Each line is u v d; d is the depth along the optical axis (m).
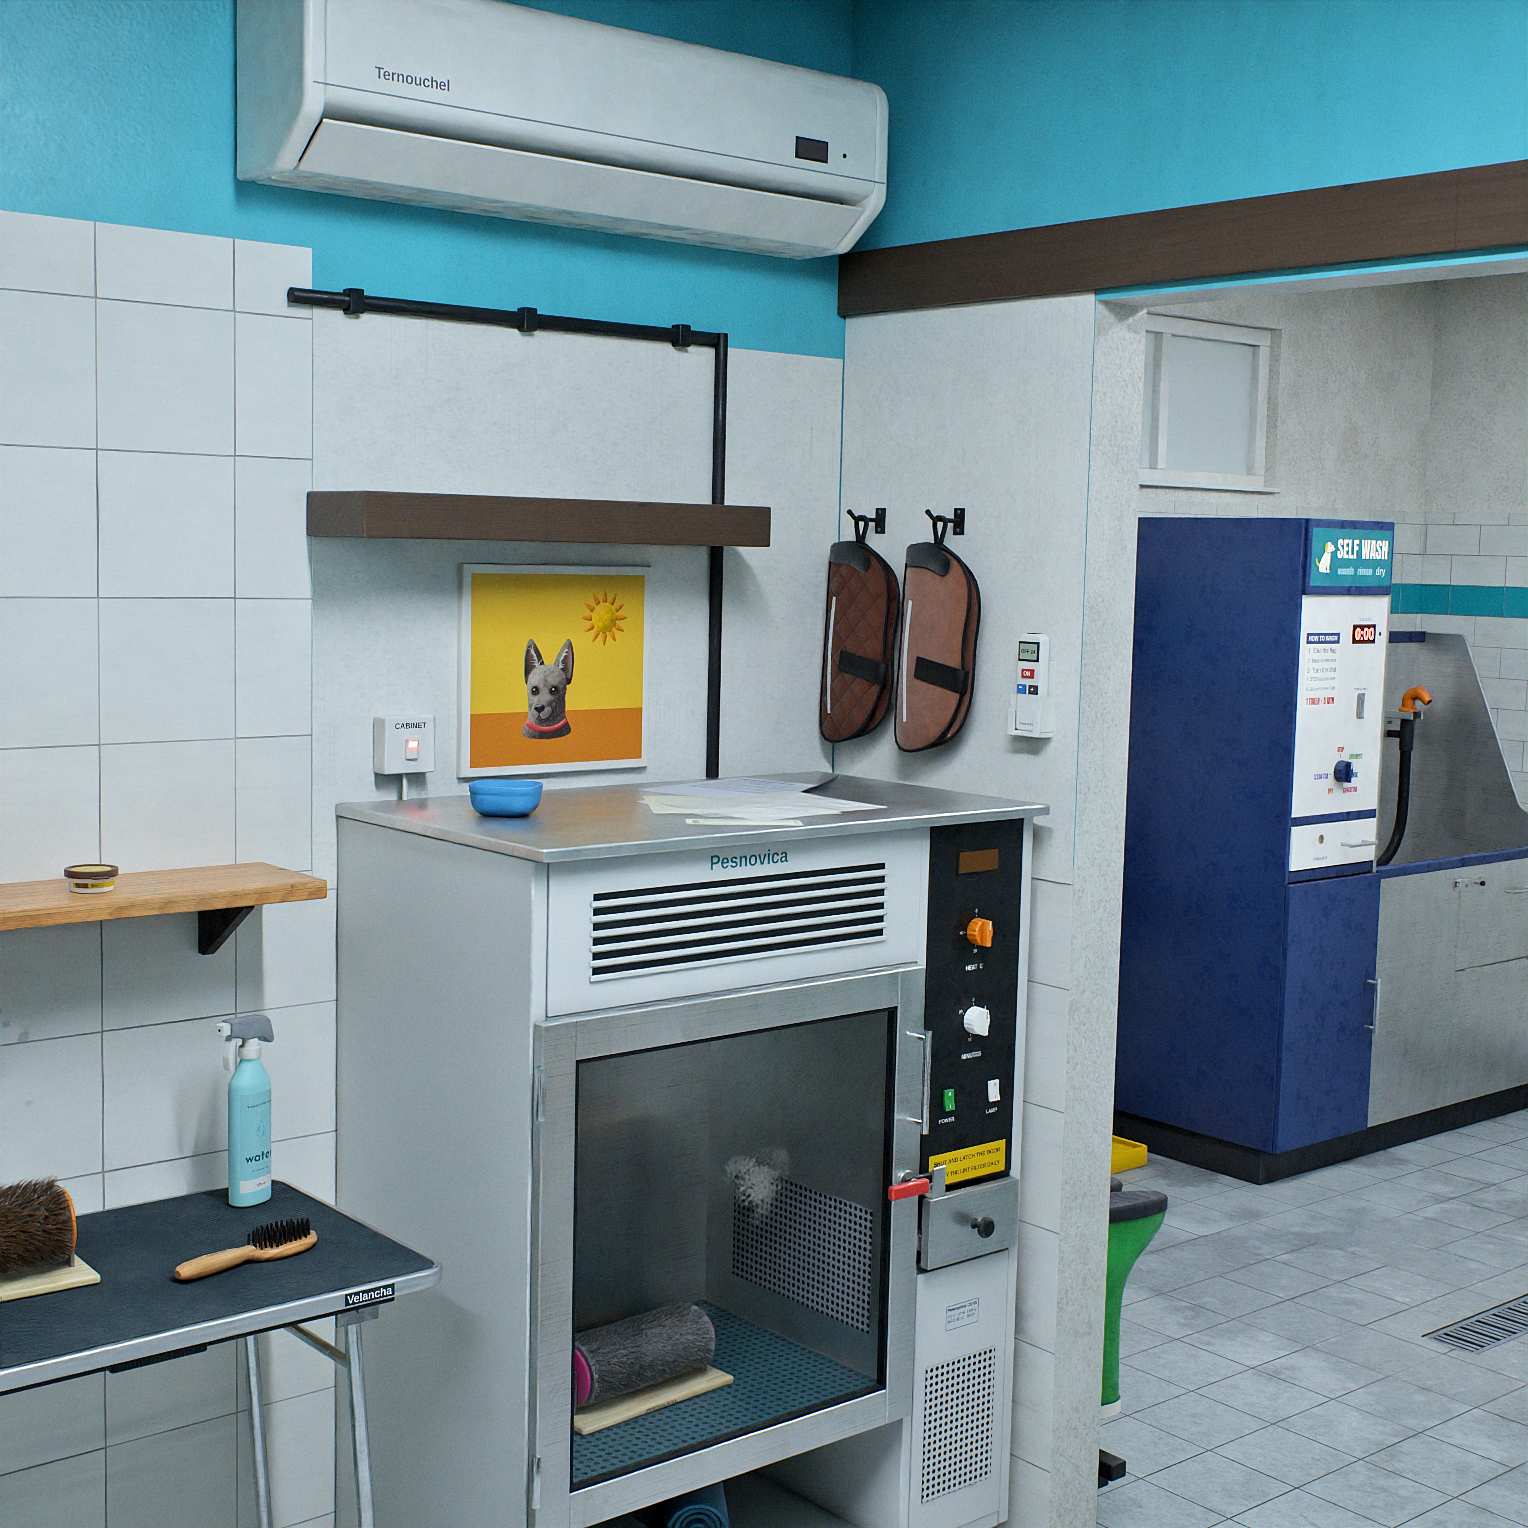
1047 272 3.255
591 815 3.015
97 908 2.662
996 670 3.402
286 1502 3.148
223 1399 3.064
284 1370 3.125
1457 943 6.104
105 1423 2.948
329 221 2.998
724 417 3.465
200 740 2.945
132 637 2.866
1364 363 6.747
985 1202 3.281
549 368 3.257
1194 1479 3.842
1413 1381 4.327
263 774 3.012
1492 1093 6.385
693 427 3.449
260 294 2.940
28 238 2.725
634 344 3.357
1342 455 6.716
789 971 2.996
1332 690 5.587
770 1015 2.954
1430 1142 6.118
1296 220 2.900
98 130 2.771
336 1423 3.183
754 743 3.598
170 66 2.826
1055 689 3.306
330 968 3.112
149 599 2.877
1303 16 2.899
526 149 3.002
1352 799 5.694
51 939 2.833
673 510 3.231
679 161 3.136
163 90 2.823
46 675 2.794
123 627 2.857
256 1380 2.950
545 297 3.245
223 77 2.876
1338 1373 4.360
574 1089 2.744
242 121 2.872
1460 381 6.917
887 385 3.567
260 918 3.030
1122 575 3.308
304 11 2.726
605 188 3.105
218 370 2.911
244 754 2.990
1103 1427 4.062
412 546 3.131
